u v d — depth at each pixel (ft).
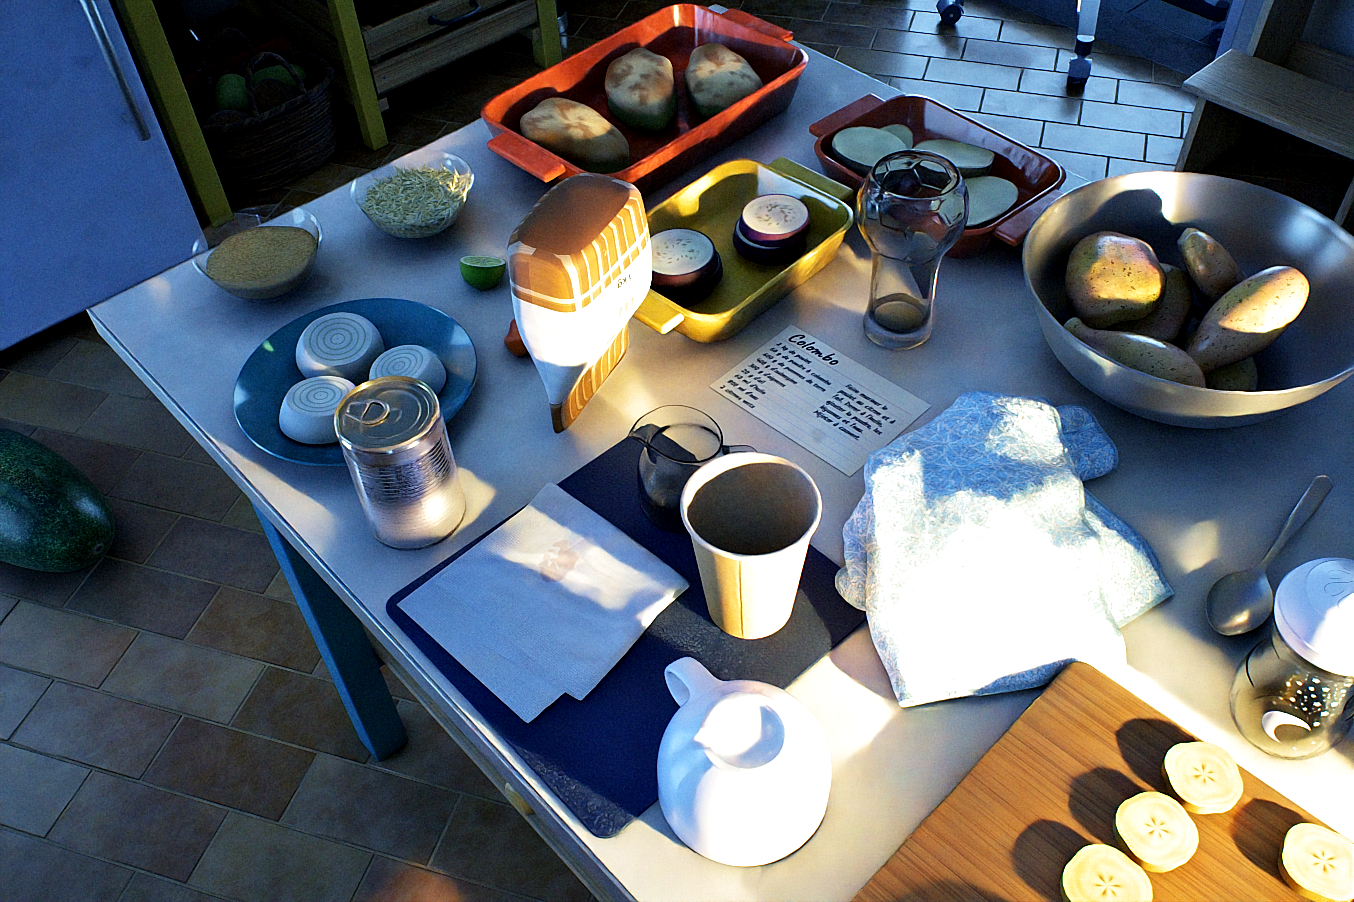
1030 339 3.383
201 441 3.307
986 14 9.817
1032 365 3.311
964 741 2.543
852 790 2.476
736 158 4.043
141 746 5.510
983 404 3.001
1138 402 2.927
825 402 3.239
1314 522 2.906
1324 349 3.109
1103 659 2.622
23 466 5.966
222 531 6.366
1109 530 2.787
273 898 5.002
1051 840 2.327
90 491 6.054
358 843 5.152
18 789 5.385
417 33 8.495
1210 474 3.021
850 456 3.103
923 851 2.321
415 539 2.919
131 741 5.529
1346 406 3.163
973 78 9.158
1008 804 2.380
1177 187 3.355
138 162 7.129
